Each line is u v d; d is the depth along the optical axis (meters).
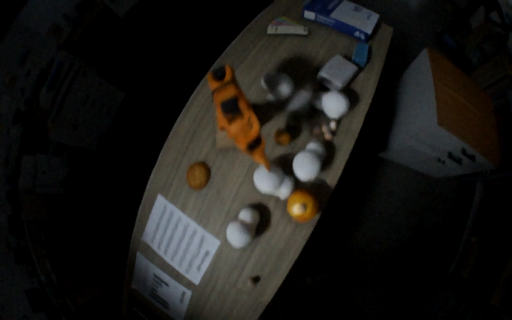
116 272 1.516
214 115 0.553
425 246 1.306
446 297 1.007
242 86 0.553
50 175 1.237
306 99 0.535
